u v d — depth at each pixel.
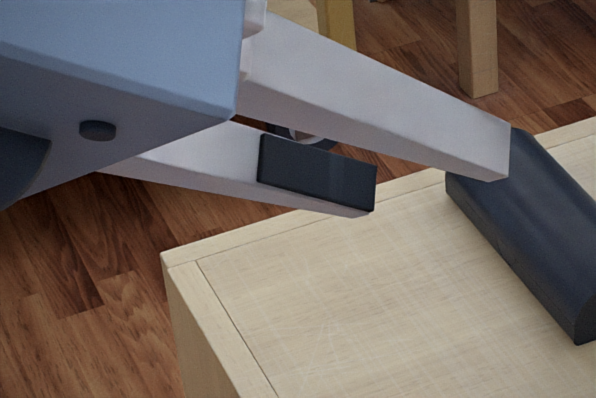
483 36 2.537
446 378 0.925
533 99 2.579
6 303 2.302
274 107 0.329
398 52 2.722
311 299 0.989
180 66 0.272
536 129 2.515
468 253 1.009
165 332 2.223
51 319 2.266
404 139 0.344
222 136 0.382
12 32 0.255
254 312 0.984
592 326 0.932
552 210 0.974
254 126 2.590
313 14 2.469
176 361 2.176
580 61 2.652
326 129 0.341
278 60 0.321
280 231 1.046
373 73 0.339
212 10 0.278
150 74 0.268
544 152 1.030
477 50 2.547
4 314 2.283
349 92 0.334
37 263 2.366
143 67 0.268
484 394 0.912
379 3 2.851
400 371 0.933
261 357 0.952
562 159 1.076
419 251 1.015
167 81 0.270
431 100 0.351
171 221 2.416
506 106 2.571
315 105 0.327
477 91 2.587
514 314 0.962
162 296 2.283
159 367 2.170
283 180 0.387
